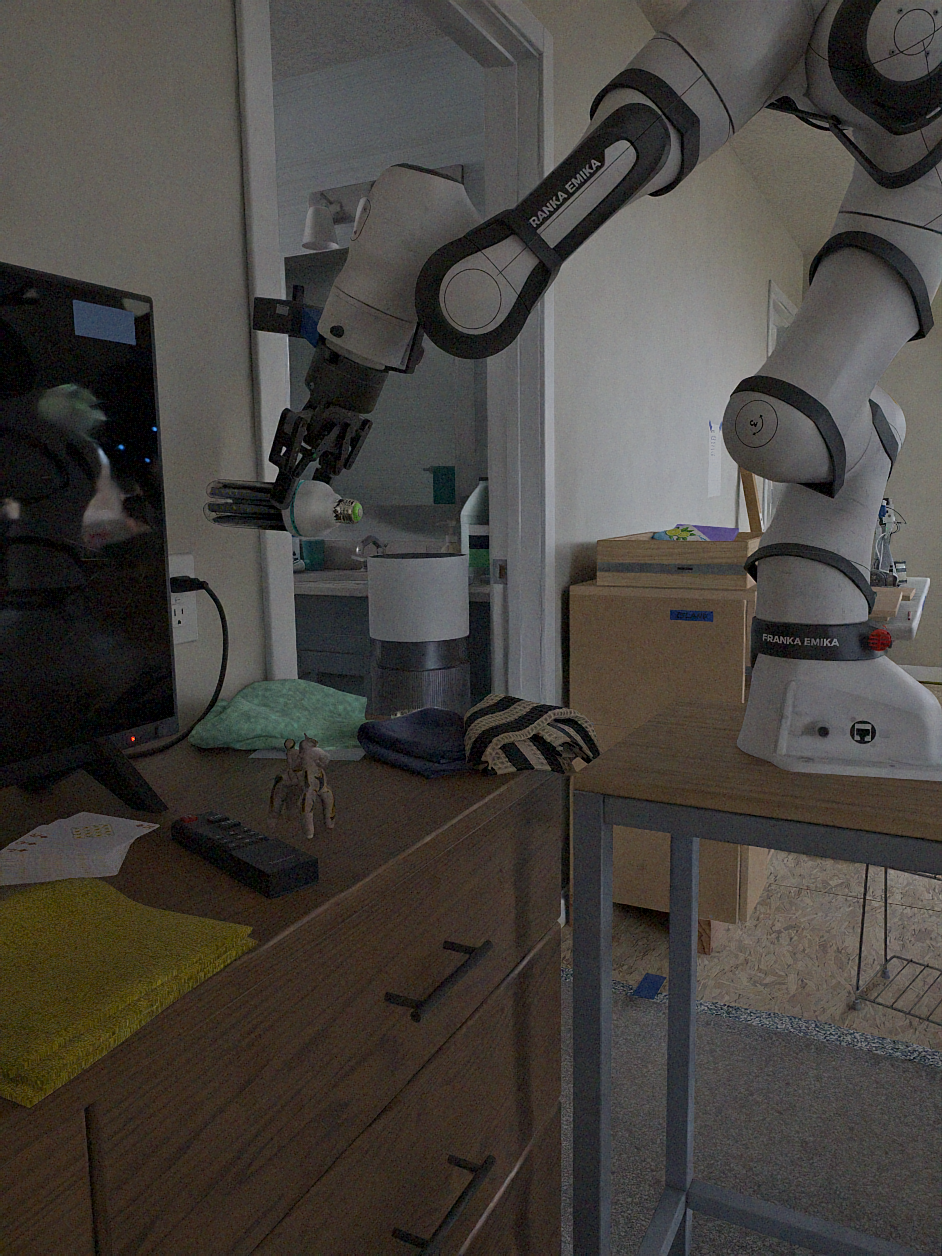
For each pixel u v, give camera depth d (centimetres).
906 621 259.3
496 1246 100.8
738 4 78.0
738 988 211.1
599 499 254.6
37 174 97.0
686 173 83.7
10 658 79.8
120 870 73.0
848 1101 171.6
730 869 221.0
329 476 101.7
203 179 117.9
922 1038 190.9
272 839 73.6
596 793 91.4
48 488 82.3
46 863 71.6
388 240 86.3
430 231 86.7
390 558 217.9
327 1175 71.7
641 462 286.6
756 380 87.5
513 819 99.0
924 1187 150.3
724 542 215.3
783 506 100.0
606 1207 99.1
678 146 80.6
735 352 395.8
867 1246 121.8
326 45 282.3
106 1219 52.1
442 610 216.7
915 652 544.5
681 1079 130.0
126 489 90.0
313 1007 68.5
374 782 94.4
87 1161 50.7
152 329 91.9
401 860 75.4
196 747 108.7
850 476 94.8
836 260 87.3
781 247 478.9
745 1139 162.0
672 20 81.2
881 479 95.1
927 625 539.8
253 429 128.7
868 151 84.3
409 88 285.5
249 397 127.6
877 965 220.4
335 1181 72.3
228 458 124.6
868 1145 160.1
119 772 87.2
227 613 125.9
